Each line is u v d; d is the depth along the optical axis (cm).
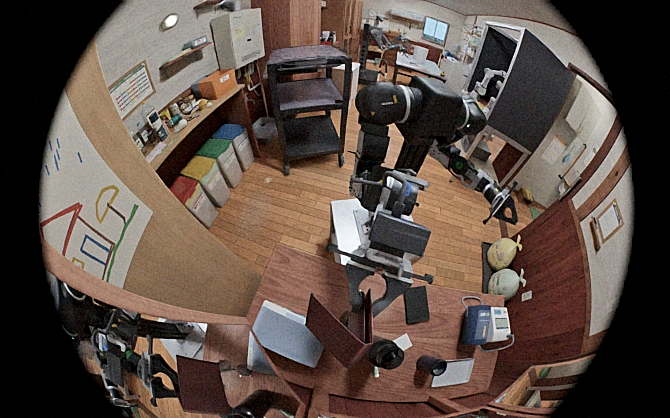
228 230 145.8
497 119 107.7
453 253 143.1
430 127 40.7
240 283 51.0
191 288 29.5
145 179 16.4
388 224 20.5
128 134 11.5
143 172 15.8
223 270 41.2
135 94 56.1
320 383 39.7
